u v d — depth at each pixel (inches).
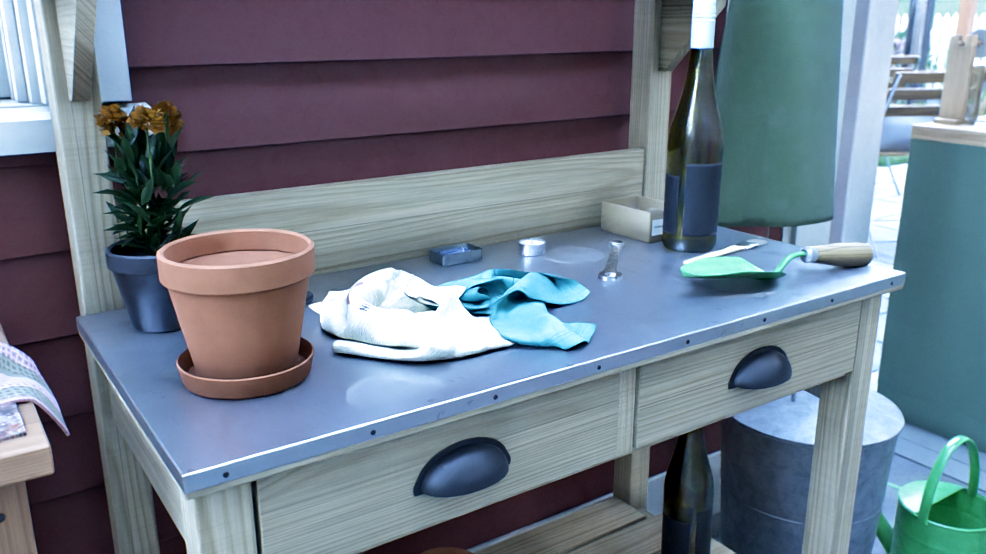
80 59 33.16
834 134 59.50
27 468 26.10
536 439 32.90
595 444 34.80
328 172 46.27
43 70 36.96
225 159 43.14
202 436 26.74
